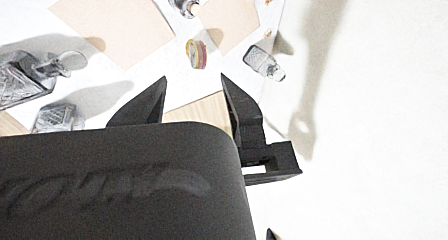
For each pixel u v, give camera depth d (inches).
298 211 25.79
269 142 27.31
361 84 13.16
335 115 15.83
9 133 36.39
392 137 12.38
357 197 16.31
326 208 20.39
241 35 16.11
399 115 11.65
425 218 12.06
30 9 8.64
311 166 20.55
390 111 12.03
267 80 23.15
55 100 11.77
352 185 16.41
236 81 20.02
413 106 10.89
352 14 12.34
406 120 11.40
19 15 8.58
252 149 4.51
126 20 10.82
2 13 8.27
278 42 19.40
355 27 12.41
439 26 9.05
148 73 13.93
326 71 15.35
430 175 11.14
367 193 15.31
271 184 30.88
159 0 11.17
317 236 23.49
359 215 16.69
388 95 11.87
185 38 13.66
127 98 14.39
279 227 33.15
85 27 10.03
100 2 9.64
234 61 17.88
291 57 18.38
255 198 39.88
